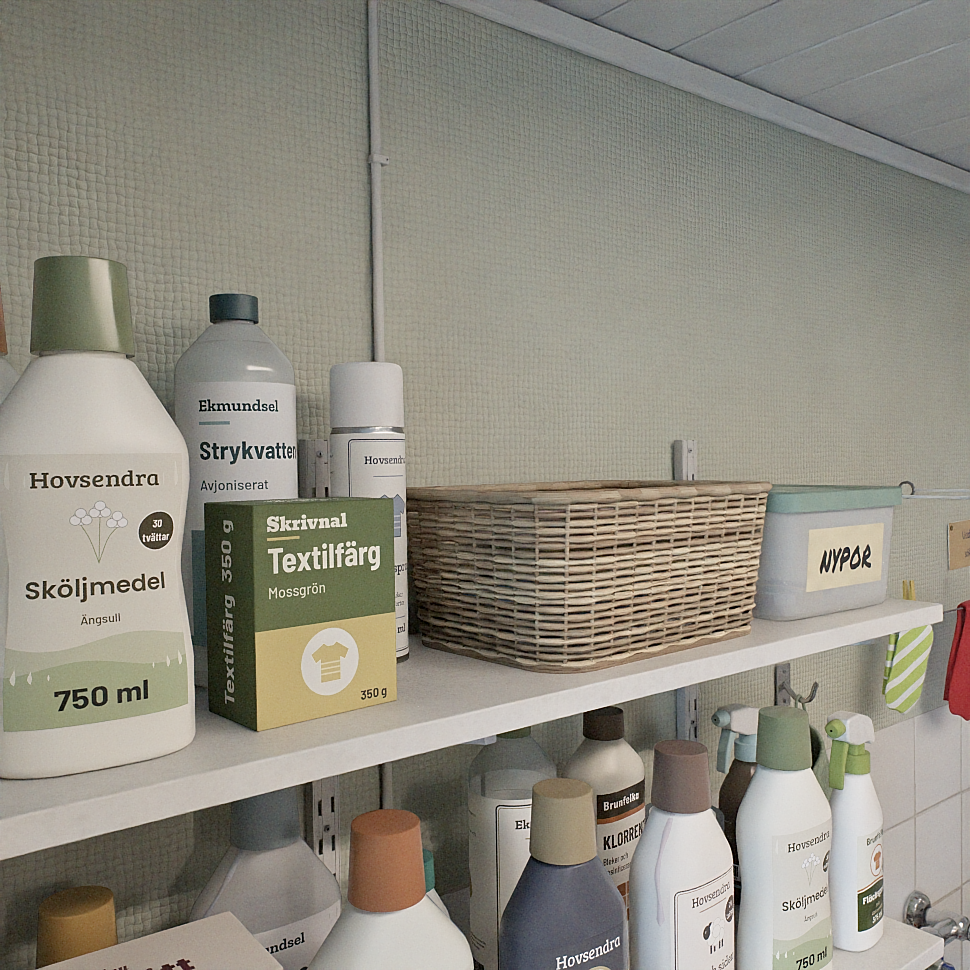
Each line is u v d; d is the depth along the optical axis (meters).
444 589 0.729
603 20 0.960
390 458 0.692
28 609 0.449
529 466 0.925
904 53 1.051
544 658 0.657
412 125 0.834
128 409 0.471
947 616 1.480
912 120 1.264
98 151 0.665
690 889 0.740
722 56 1.052
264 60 0.744
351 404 0.685
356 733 0.520
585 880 0.667
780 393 1.190
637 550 0.683
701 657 0.703
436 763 0.857
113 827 0.431
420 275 0.841
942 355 1.462
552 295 0.942
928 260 1.430
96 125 0.664
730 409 1.126
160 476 0.478
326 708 0.555
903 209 1.381
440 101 0.853
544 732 0.941
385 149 0.816
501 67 0.897
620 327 1.005
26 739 0.447
